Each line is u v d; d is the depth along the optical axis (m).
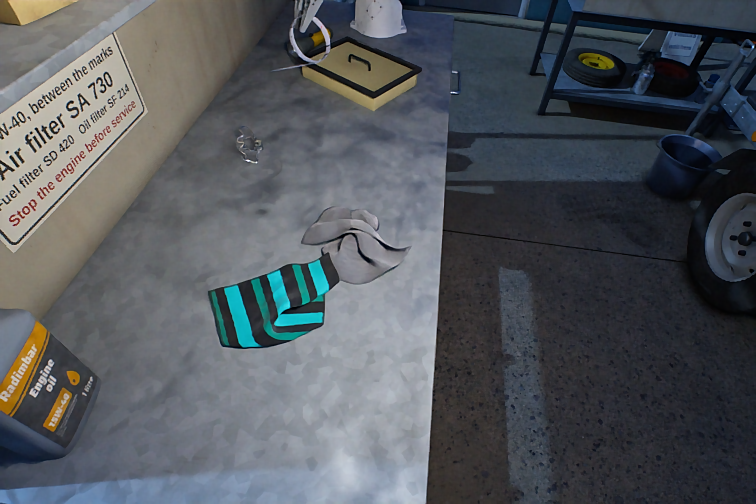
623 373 1.578
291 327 0.639
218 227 0.769
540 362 1.587
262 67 1.169
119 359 0.593
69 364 0.500
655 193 2.304
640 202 2.244
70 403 0.502
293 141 0.954
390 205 0.837
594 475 1.337
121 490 0.490
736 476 1.363
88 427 0.532
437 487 1.286
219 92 1.070
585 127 2.700
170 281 0.685
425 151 0.962
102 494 0.486
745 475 1.366
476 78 3.032
